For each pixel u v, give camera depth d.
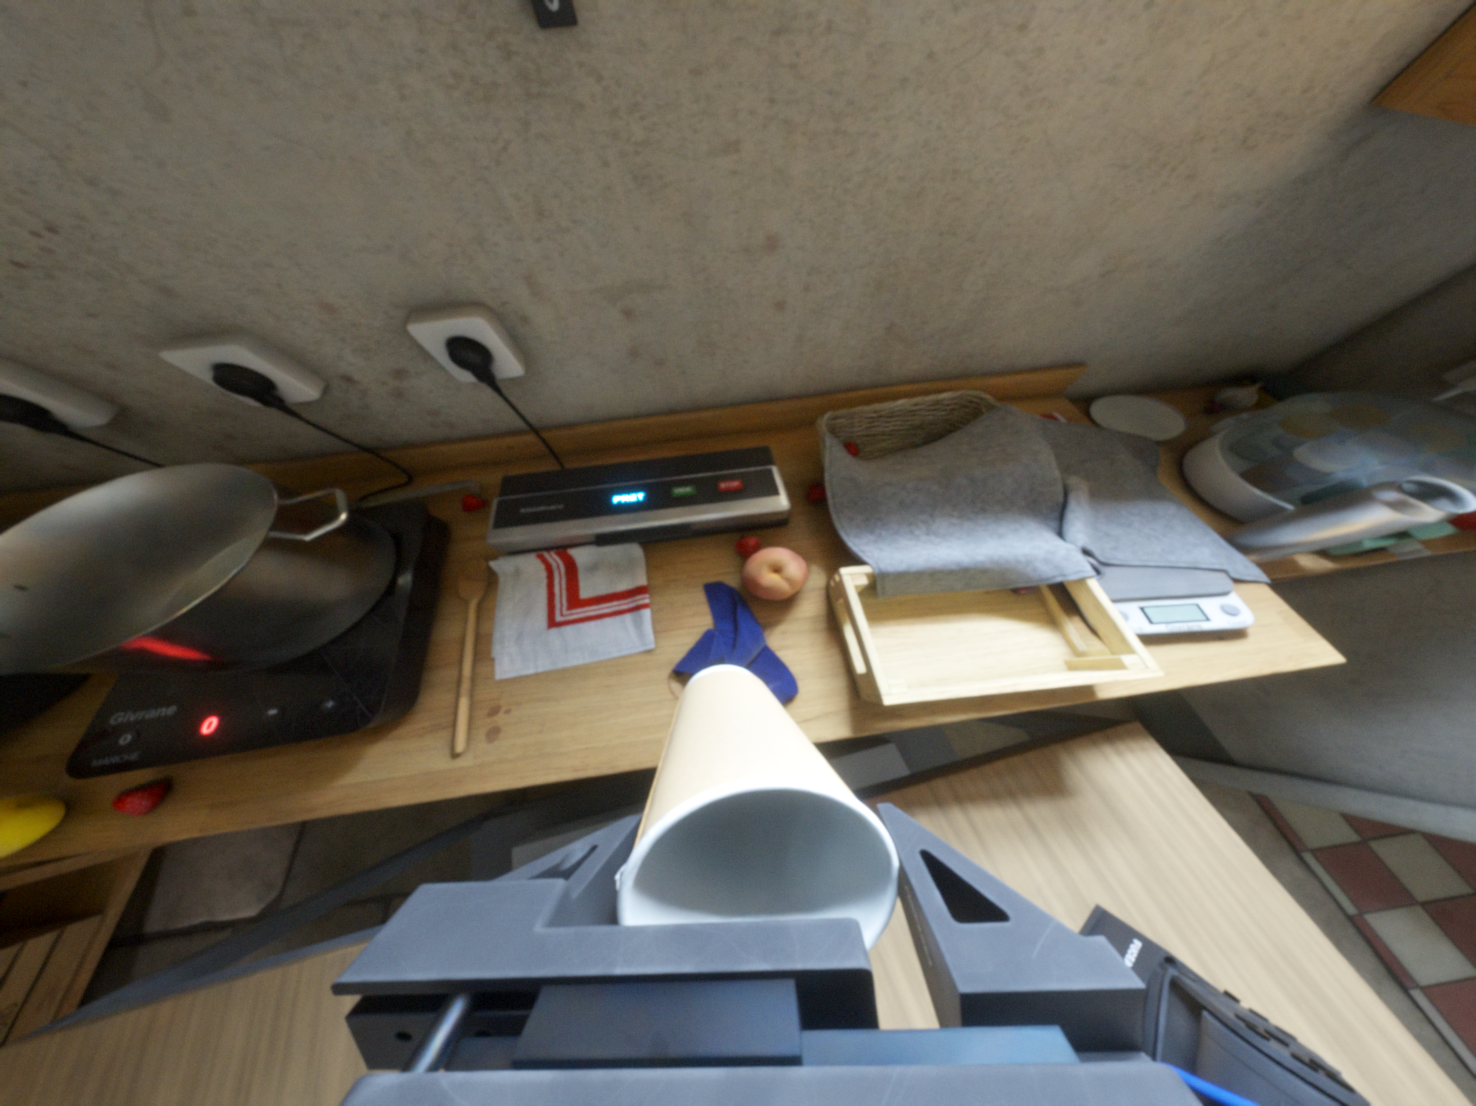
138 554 0.402
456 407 0.506
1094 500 0.489
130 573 0.399
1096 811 0.411
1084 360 0.589
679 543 0.512
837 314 0.452
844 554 0.492
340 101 0.250
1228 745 0.918
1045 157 0.332
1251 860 0.385
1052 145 0.325
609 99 0.265
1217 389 0.682
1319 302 0.541
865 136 0.302
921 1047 0.051
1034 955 0.070
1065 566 0.381
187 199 0.283
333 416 0.492
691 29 0.242
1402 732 0.660
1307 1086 0.212
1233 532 0.495
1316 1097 0.208
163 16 0.213
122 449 0.496
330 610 0.375
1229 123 0.327
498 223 0.323
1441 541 0.507
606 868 0.089
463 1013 0.058
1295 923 0.360
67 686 0.422
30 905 0.902
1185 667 0.402
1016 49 0.269
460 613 0.471
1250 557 0.485
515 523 0.455
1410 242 0.467
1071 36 0.267
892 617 0.433
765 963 0.057
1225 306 0.524
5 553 0.333
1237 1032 0.251
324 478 0.584
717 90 0.268
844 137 0.301
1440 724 0.621
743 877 0.119
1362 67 0.304
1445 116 0.296
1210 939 0.357
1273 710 0.821
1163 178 0.361
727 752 0.108
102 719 0.364
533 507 0.467
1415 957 0.840
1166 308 0.513
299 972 0.372
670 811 0.090
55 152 0.253
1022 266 0.426
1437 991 0.813
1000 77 0.281
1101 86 0.294
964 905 0.088
